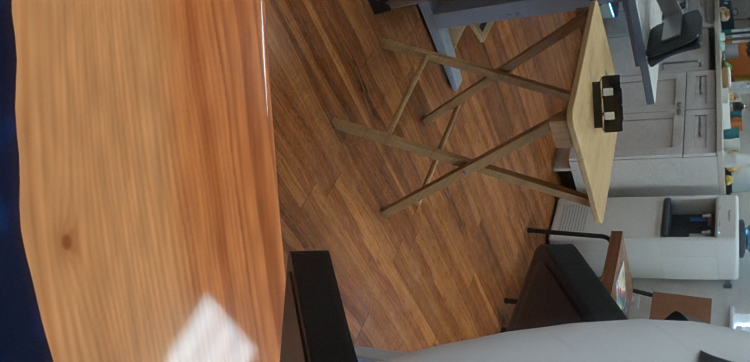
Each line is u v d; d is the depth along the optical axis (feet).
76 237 0.865
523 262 9.909
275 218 1.242
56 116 0.843
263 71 1.224
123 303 0.929
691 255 9.855
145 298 0.966
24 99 0.800
